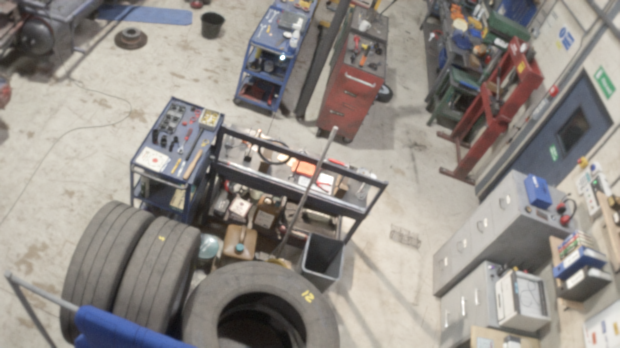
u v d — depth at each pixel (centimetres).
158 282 217.9
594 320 247.9
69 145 370.6
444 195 484.2
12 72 402.2
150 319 211.3
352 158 476.6
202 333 243.9
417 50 697.4
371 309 361.3
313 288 288.9
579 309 265.1
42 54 380.7
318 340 264.3
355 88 426.1
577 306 263.8
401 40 702.7
